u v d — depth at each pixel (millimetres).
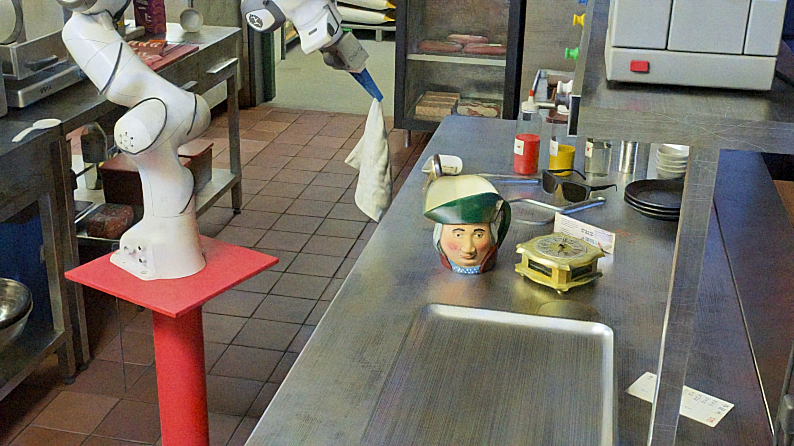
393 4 8093
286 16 1965
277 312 3612
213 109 6108
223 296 3721
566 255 1779
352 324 1646
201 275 2187
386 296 1747
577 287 1799
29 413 2968
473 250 1807
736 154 2557
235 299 3701
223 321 3538
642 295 1774
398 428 1342
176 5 5198
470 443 1314
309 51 1944
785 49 1381
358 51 2005
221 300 3690
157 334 2253
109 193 3961
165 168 2072
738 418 1410
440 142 2598
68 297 3100
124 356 3292
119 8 2139
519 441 1321
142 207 3889
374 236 1998
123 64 2061
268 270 3950
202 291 2113
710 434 1371
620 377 1507
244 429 2915
